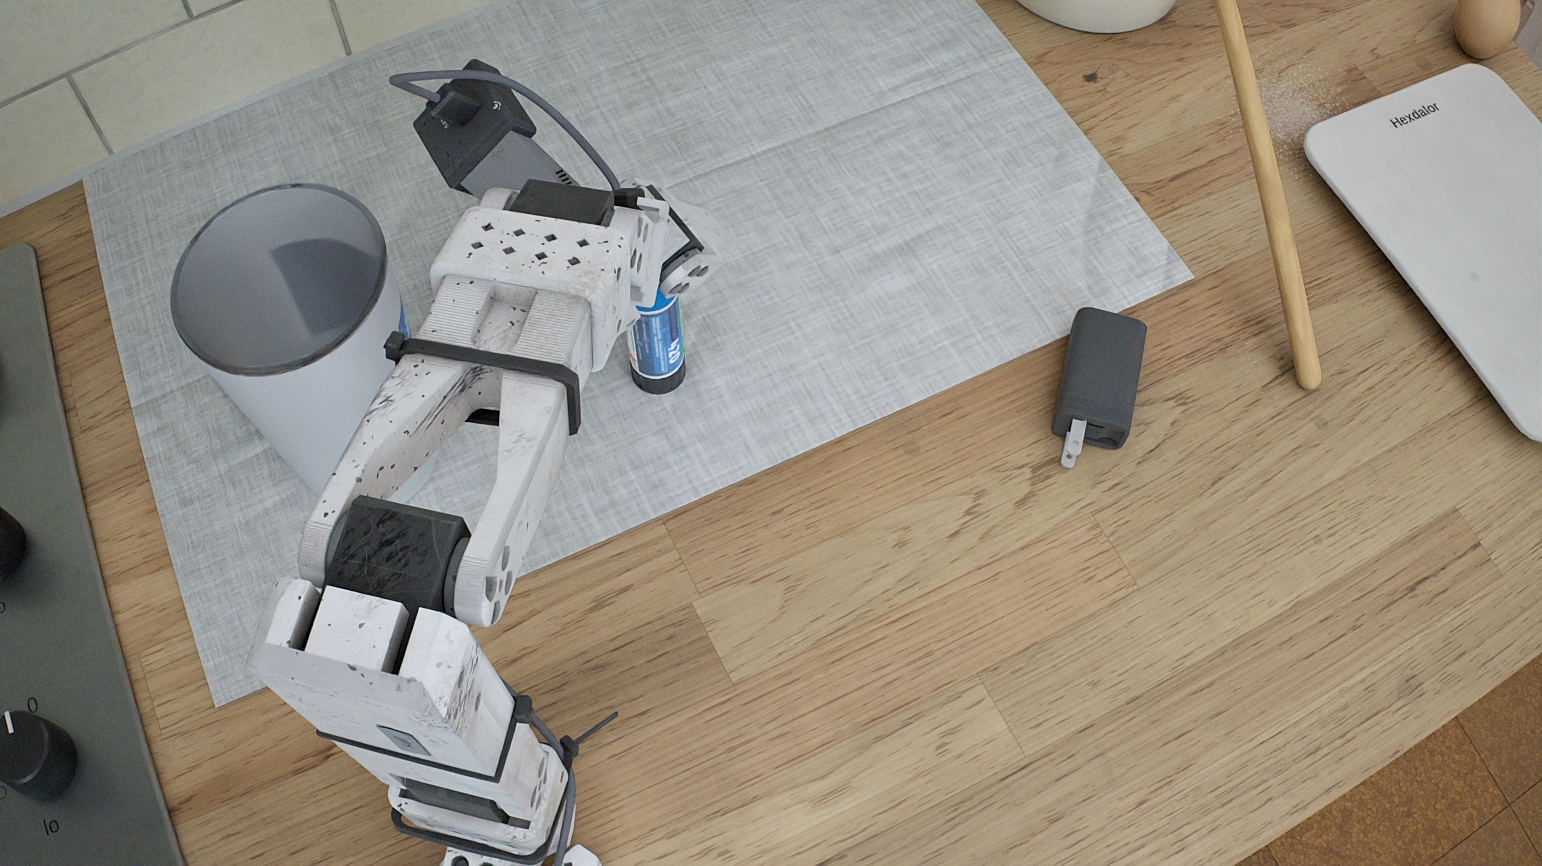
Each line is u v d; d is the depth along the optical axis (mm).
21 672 544
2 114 627
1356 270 665
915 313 646
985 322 644
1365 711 549
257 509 592
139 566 578
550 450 351
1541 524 593
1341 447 613
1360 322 649
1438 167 679
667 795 533
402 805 421
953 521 594
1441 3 771
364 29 715
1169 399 626
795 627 570
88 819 513
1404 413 623
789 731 547
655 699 553
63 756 509
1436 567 583
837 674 559
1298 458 610
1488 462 610
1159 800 532
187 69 673
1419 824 1386
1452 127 694
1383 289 659
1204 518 595
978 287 654
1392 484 604
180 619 566
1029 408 623
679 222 491
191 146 699
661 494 598
